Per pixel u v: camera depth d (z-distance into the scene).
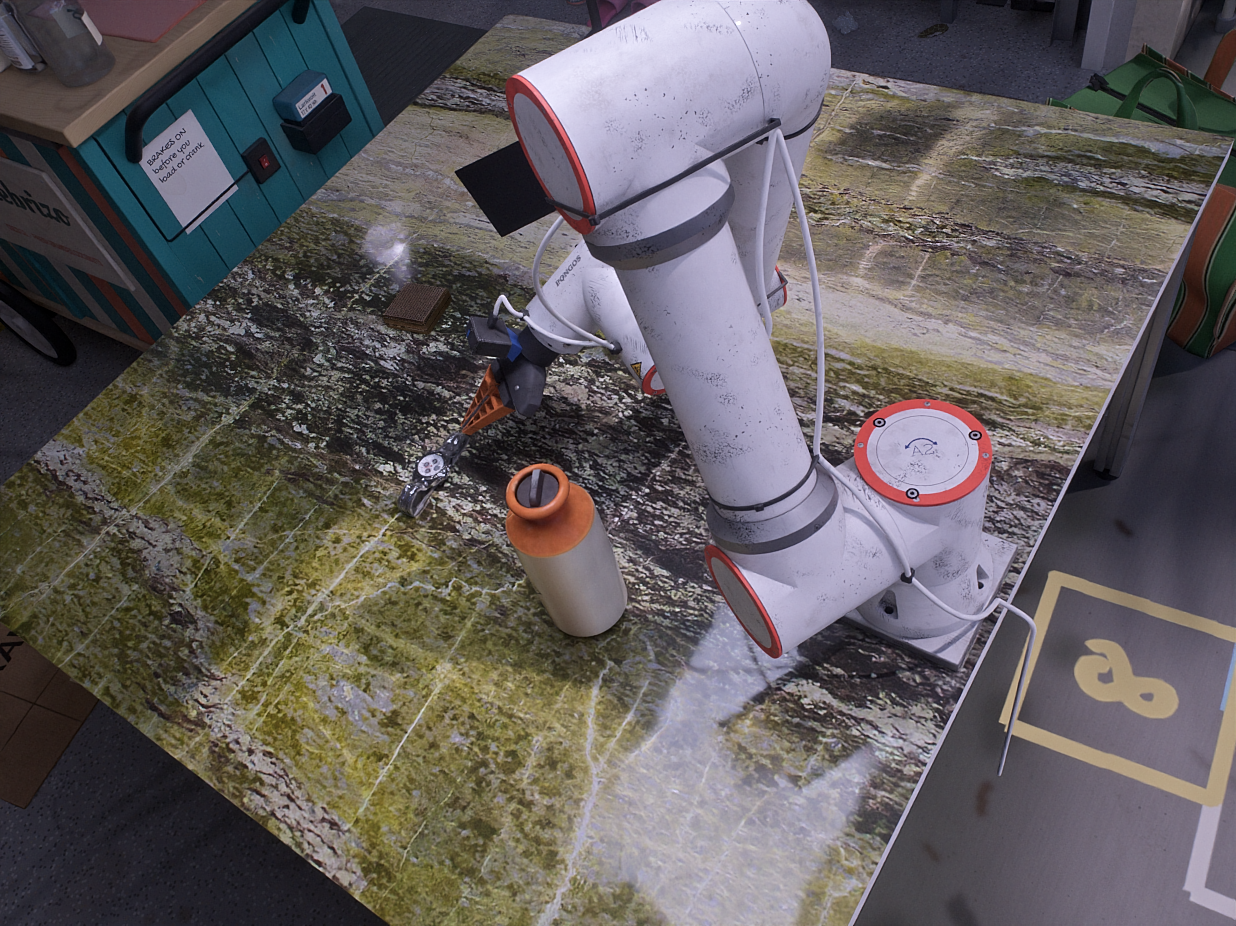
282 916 1.757
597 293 1.095
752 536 0.849
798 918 0.908
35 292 2.607
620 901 0.948
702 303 0.748
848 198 1.459
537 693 1.093
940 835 1.617
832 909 0.907
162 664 1.218
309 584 1.244
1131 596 1.785
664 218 0.702
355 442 1.371
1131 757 1.627
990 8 2.903
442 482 1.298
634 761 1.026
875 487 0.891
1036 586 1.833
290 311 1.567
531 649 1.127
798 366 1.291
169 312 2.139
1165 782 1.594
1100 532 1.870
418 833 1.027
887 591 1.009
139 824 1.919
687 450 1.247
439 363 1.429
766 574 0.865
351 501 1.310
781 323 1.341
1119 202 1.345
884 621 1.024
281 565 1.271
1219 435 1.939
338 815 1.057
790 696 1.033
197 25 1.803
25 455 2.611
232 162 1.982
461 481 1.292
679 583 1.138
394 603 1.201
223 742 1.137
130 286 2.124
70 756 2.040
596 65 0.668
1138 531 1.856
